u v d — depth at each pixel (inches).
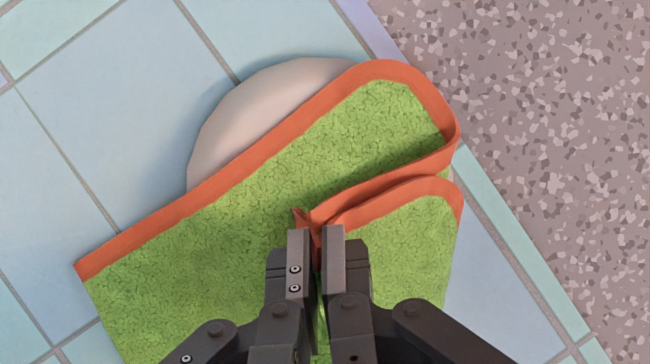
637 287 21.64
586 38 21.41
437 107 21.02
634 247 21.59
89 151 22.53
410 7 21.72
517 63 21.58
